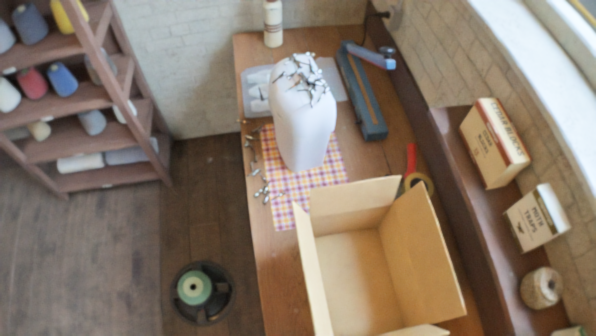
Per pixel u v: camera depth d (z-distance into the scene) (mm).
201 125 2263
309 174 1223
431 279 792
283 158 1229
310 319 971
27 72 1318
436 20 1043
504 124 715
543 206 599
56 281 1793
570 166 598
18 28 1059
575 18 697
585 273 561
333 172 1230
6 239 1901
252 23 1625
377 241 1097
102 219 2024
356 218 1007
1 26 1057
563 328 592
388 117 1370
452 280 731
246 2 1509
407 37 1280
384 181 875
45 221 1992
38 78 1373
